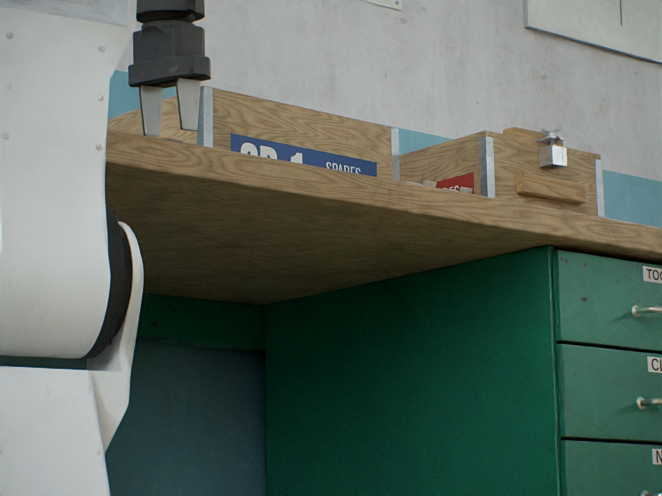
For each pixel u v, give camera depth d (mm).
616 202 3778
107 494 1481
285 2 3246
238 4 3171
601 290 2497
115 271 1529
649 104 3906
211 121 2571
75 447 1492
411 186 2241
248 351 2977
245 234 2356
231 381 3028
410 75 3430
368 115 3339
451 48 3517
